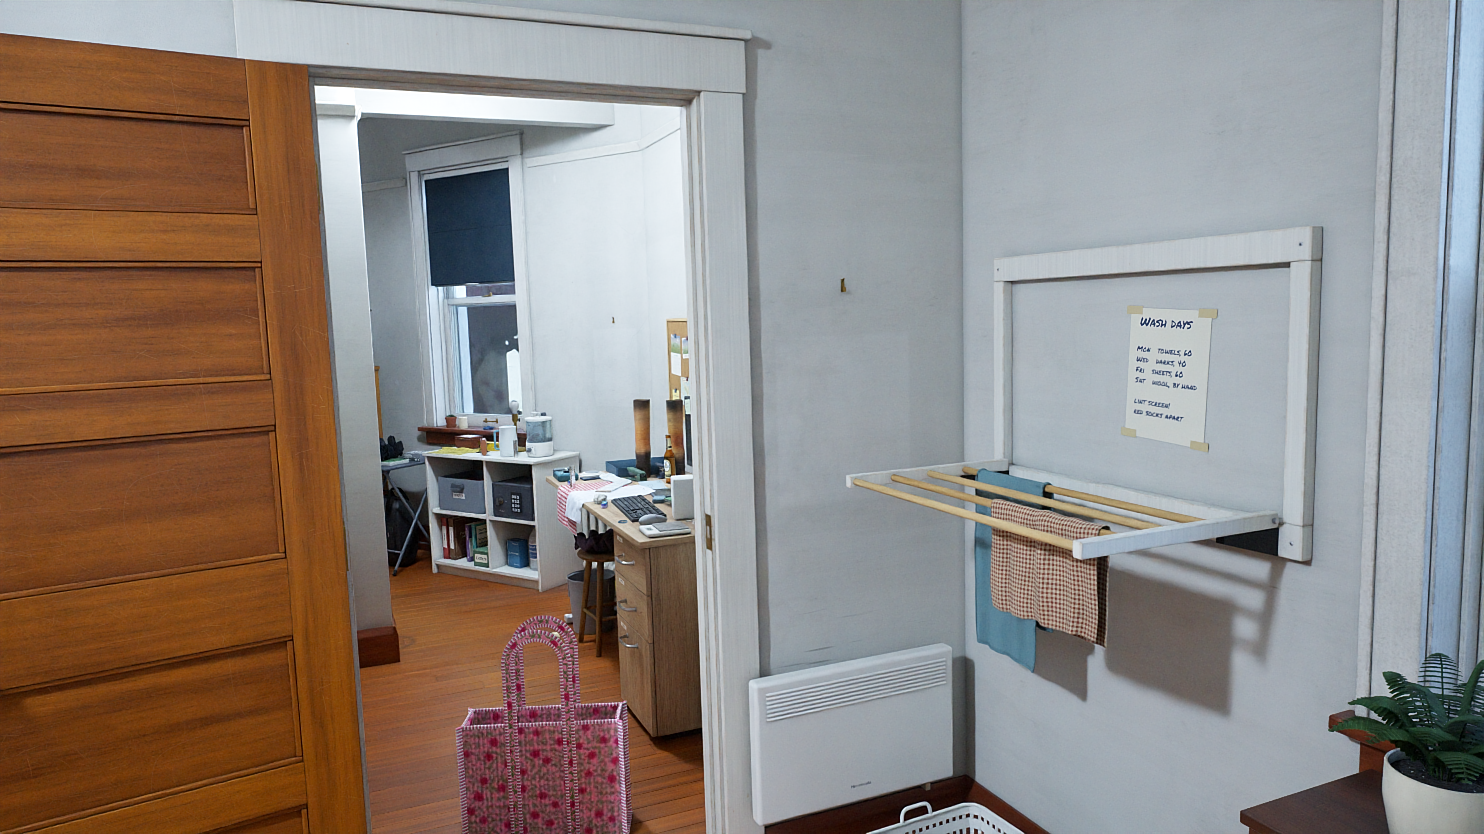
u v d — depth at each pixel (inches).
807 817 102.01
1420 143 59.38
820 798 98.88
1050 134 90.29
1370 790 61.70
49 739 69.64
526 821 111.32
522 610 200.16
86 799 71.16
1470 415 61.21
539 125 218.90
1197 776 79.71
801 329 97.07
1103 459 86.98
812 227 96.56
